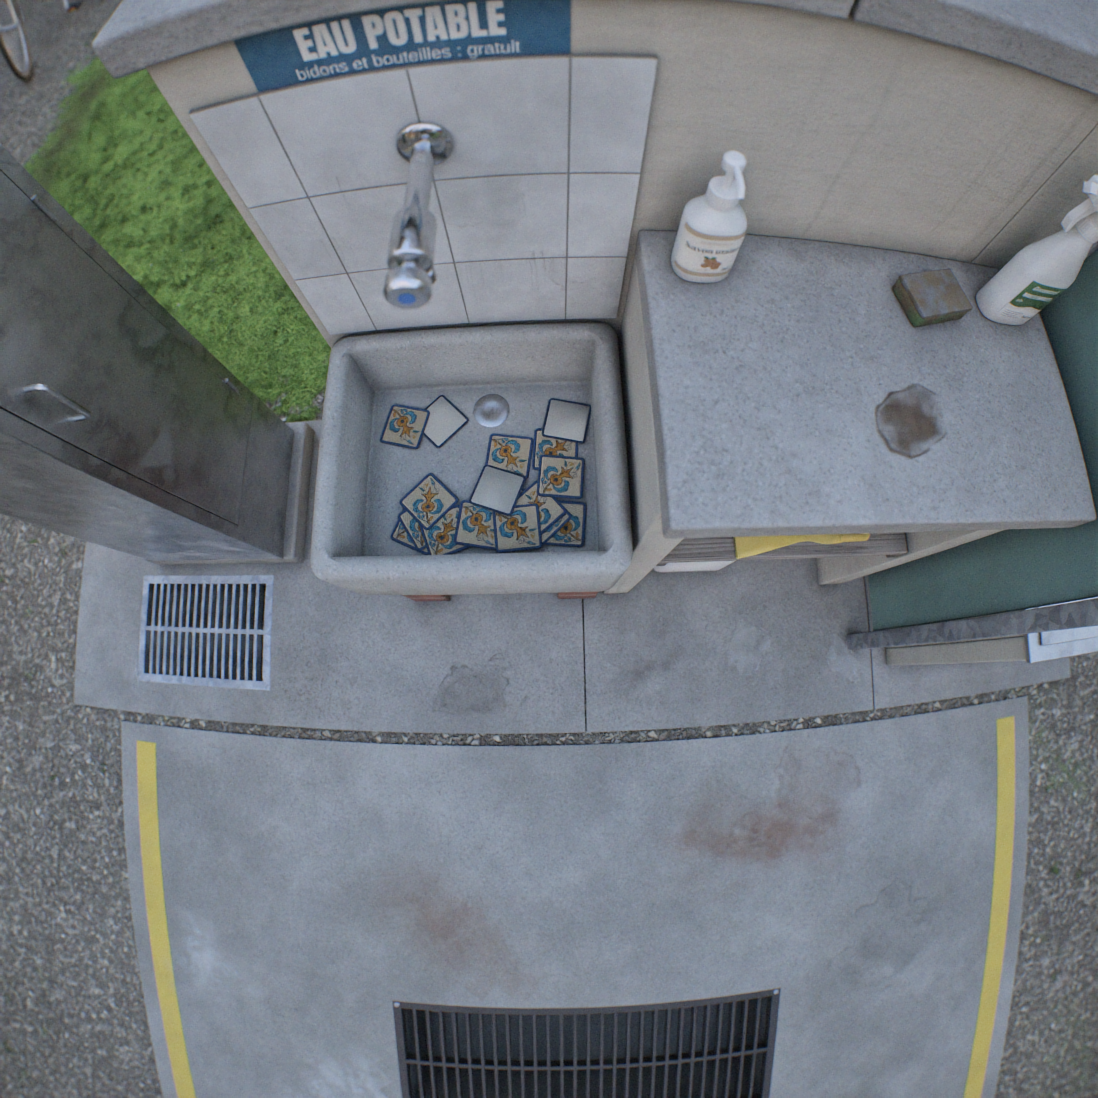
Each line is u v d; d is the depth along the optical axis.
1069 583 0.624
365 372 0.927
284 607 1.391
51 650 1.388
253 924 1.211
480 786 1.284
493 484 0.943
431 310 0.815
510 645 1.354
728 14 0.361
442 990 1.168
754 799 1.251
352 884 1.235
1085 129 0.378
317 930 1.208
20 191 0.488
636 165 0.543
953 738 1.251
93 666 1.370
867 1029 1.083
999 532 0.782
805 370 0.605
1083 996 1.028
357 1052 1.126
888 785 1.237
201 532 1.054
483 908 1.217
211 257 1.651
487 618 1.369
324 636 1.372
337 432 0.829
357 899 1.226
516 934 1.200
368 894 1.229
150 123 1.887
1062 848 1.154
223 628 1.384
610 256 0.701
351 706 1.333
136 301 0.764
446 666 1.348
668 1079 1.200
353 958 1.190
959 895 1.152
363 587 0.854
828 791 1.244
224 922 1.211
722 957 1.164
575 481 0.940
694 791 1.263
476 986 1.170
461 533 0.927
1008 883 1.145
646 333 0.655
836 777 1.251
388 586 0.844
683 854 1.230
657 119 0.486
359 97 0.441
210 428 1.019
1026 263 0.513
